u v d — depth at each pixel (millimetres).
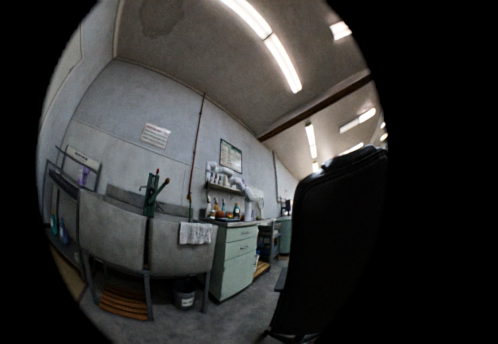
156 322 280
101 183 749
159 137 1340
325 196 153
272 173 3209
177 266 588
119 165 945
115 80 965
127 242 438
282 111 2102
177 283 770
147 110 1294
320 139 2392
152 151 1245
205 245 753
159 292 688
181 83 1775
